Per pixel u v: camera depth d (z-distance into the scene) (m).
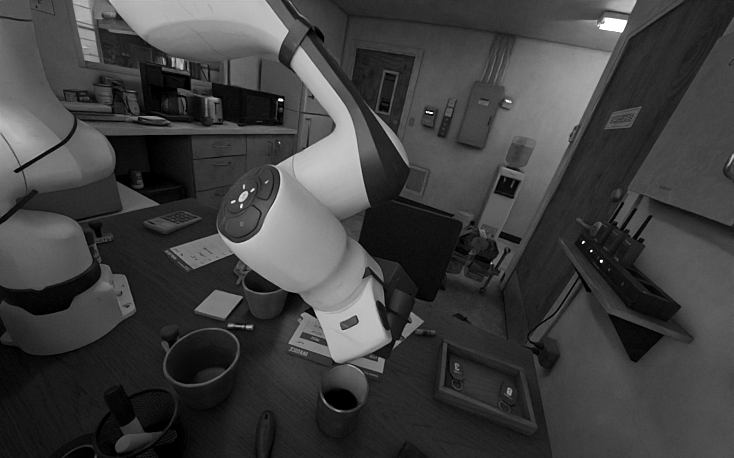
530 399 0.486
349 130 0.239
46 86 0.293
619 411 0.651
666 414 0.531
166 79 1.462
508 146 3.111
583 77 2.584
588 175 1.376
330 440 0.384
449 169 3.498
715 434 0.432
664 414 0.535
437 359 0.574
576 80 2.617
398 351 0.573
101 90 1.370
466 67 3.000
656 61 1.058
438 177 3.596
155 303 0.535
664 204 0.765
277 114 2.314
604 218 1.079
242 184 0.199
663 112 0.910
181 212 0.878
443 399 0.476
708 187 0.547
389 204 1.069
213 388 0.350
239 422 0.377
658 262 0.713
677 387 0.531
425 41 3.075
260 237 0.176
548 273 1.449
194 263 0.679
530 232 2.018
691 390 0.501
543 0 1.908
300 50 0.212
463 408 0.468
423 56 3.144
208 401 0.366
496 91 2.883
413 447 0.382
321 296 0.239
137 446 0.256
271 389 0.435
